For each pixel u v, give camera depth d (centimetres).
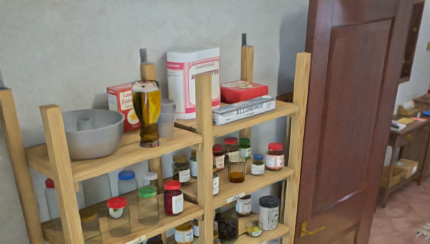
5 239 156.5
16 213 155.9
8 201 152.5
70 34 146.7
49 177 139.8
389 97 252.5
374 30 219.8
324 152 228.2
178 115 172.2
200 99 150.8
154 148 145.9
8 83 139.2
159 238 189.9
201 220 171.4
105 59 157.8
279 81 223.6
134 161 140.5
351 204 267.5
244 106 169.8
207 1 178.0
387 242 426.1
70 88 153.1
